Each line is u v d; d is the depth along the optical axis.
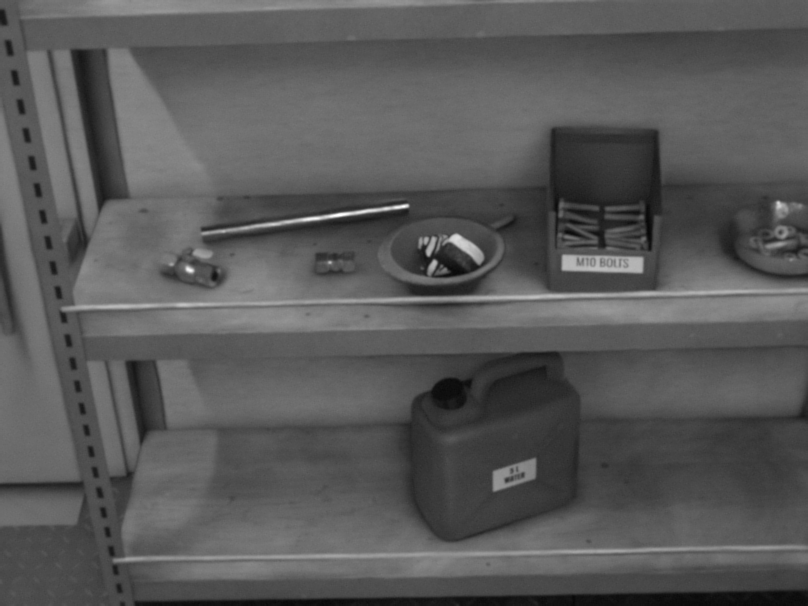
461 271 1.943
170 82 2.135
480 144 2.184
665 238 2.085
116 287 2.037
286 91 2.140
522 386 2.208
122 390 2.455
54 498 2.499
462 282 1.911
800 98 2.133
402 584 2.193
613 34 2.081
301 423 2.489
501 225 2.117
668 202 2.165
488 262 1.963
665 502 2.295
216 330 1.944
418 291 1.962
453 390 2.144
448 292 1.946
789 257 2.001
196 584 2.200
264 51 2.105
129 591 2.208
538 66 2.111
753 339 1.931
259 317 1.964
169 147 2.195
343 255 2.032
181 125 2.174
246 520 2.298
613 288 1.973
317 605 2.281
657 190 2.001
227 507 2.325
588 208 2.138
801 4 1.667
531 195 2.197
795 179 2.208
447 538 2.230
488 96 2.139
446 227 2.035
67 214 2.249
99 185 2.216
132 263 2.086
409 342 1.942
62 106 2.159
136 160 2.208
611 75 2.117
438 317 1.948
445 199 2.197
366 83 2.131
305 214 2.136
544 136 2.175
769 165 2.196
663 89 2.128
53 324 1.932
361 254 2.082
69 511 2.475
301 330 1.937
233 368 2.425
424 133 2.175
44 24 1.696
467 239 1.927
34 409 2.417
